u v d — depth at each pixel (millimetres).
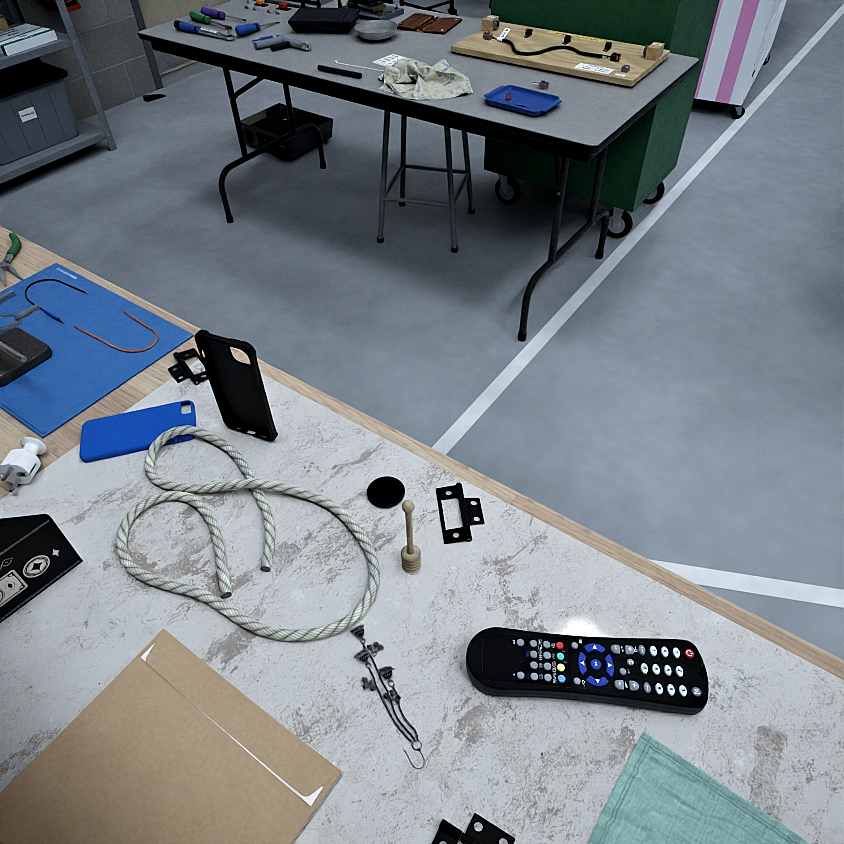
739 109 3476
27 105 3095
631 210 2563
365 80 2012
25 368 919
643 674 587
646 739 569
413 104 1890
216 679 614
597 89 1911
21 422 858
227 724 586
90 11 3556
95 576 697
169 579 692
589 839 519
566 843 519
